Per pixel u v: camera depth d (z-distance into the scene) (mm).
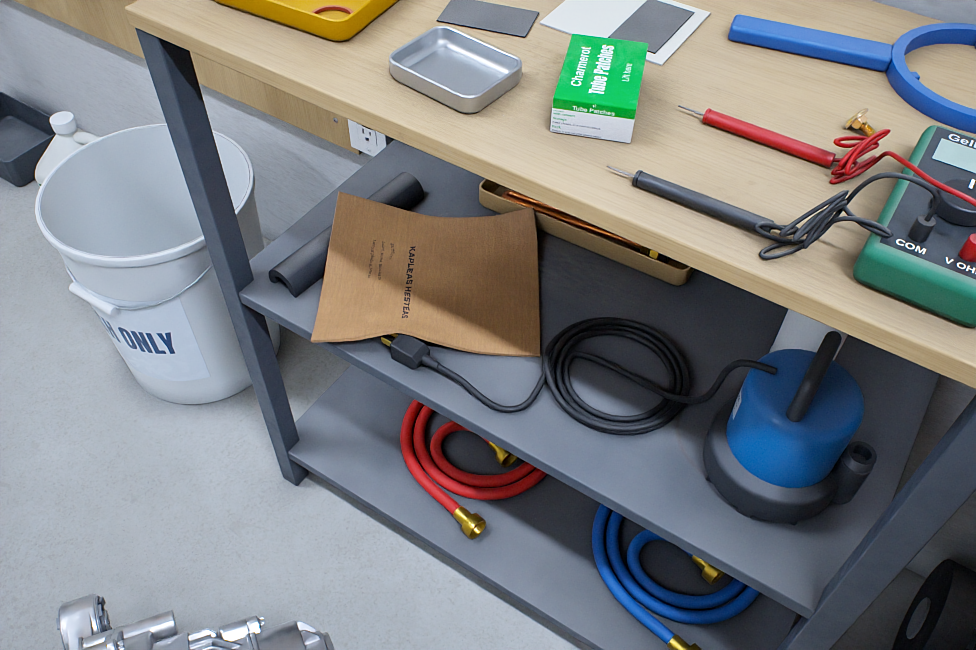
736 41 706
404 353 903
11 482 1328
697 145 615
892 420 884
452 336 935
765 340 953
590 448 856
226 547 1262
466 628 1188
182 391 1396
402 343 910
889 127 633
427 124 627
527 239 1037
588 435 866
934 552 1201
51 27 1631
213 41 696
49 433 1389
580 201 575
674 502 817
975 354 490
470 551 1157
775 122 635
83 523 1284
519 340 942
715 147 614
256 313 1036
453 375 894
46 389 1447
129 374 1470
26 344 1511
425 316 954
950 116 630
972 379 491
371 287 991
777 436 725
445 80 659
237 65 693
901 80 654
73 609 1055
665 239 554
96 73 1649
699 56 693
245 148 1524
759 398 734
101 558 1248
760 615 1104
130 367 1402
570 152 607
